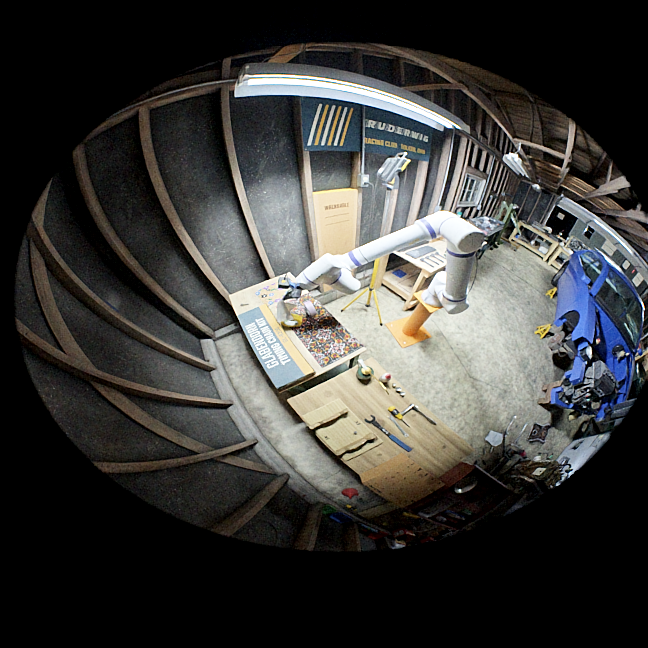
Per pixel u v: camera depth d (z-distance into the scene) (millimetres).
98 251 430
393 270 2251
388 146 864
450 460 409
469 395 1226
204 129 346
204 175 595
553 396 663
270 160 720
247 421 938
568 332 1506
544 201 2502
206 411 762
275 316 1057
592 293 769
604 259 691
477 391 1240
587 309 720
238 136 490
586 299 803
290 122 532
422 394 1307
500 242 3363
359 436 572
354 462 474
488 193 2213
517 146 636
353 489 542
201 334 1452
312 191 1047
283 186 914
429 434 554
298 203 1075
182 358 918
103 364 290
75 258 244
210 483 214
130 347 525
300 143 657
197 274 1042
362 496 479
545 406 820
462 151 1158
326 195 1045
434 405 1210
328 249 1470
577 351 693
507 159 801
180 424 471
